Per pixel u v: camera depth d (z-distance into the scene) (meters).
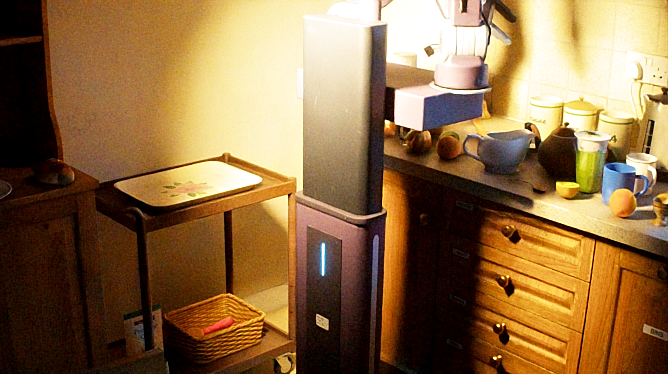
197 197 2.634
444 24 1.964
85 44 2.705
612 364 2.100
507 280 2.271
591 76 2.639
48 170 2.282
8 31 2.440
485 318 2.390
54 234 2.300
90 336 2.455
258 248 3.419
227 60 3.096
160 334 2.830
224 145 3.182
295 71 3.323
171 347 2.981
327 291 2.149
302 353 2.288
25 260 2.258
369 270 2.067
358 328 2.107
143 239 2.476
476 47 1.953
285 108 3.336
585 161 2.149
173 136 3.021
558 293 2.185
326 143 2.061
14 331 2.284
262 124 3.279
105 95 2.800
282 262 3.526
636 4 2.468
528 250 2.227
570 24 2.657
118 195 2.734
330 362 2.200
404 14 3.190
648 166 2.137
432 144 2.599
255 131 3.264
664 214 1.947
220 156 3.078
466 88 1.972
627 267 2.008
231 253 3.199
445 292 2.486
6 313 2.257
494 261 2.324
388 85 2.022
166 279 3.152
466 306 2.439
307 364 2.277
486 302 2.374
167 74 2.941
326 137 2.057
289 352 3.013
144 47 2.854
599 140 2.113
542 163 2.301
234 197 2.666
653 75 2.444
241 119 3.205
